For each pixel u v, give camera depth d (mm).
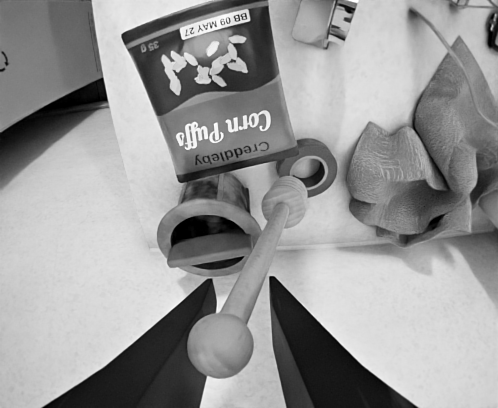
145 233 331
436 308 256
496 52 190
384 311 263
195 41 171
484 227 353
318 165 277
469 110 231
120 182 495
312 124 249
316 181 273
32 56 512
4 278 287
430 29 187
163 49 175
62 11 593
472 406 156
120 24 186
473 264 303
